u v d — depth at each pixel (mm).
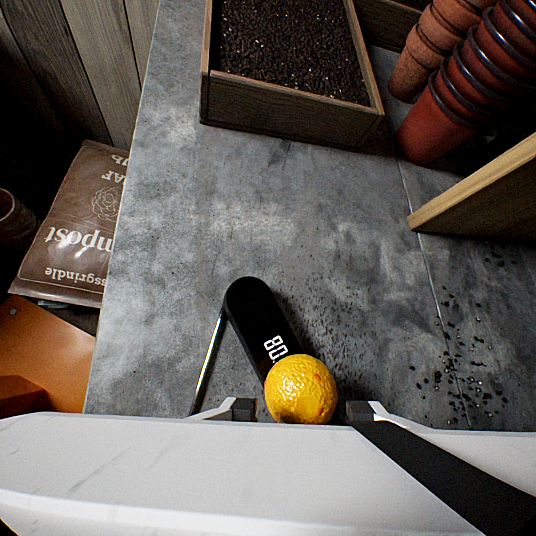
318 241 254
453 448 61
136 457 59
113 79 725
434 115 279
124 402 168
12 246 816
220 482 51
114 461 58
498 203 243
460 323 265
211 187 244
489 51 224
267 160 274
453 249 301
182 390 179
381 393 216
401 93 372
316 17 317
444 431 70
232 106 250
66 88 743
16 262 921
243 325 188
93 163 786
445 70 259
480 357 256
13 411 703
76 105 794
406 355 235
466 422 227
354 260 257
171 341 189
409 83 355
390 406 214
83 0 561
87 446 64
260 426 74
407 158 333
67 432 71
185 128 261
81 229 715
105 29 614
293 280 232
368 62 294
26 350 830
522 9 195
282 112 258
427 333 249
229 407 111
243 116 261
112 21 600
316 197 273
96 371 170
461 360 249
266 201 255
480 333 267
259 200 253
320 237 256
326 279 241
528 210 258
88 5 570
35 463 57
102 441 66
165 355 184
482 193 226
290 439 66
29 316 864
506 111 264
